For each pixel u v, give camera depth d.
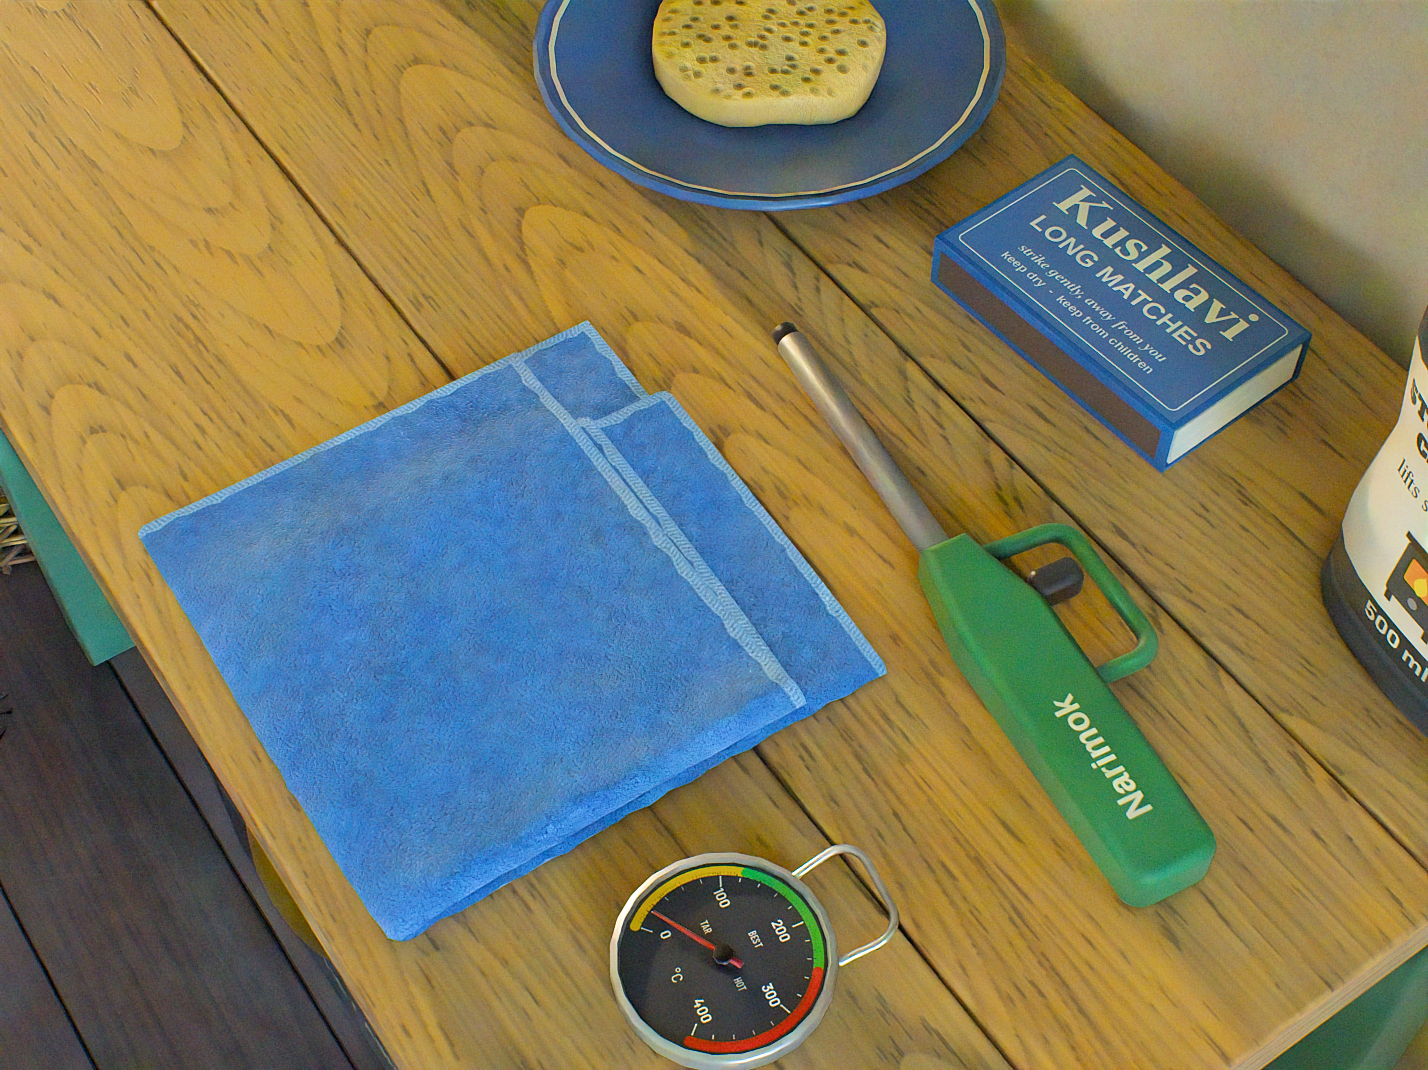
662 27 0.755
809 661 0.606
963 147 0.747
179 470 0.658
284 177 0.741
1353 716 0.597
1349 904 0.560
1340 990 0.547
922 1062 0.534
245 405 0.675
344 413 0.672
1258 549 0.635
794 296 0.702
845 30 0.749
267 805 0.583
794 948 0.543
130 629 0.633
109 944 1.253
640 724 0.588
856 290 0.704
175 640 0.618
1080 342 0.658
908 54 0.768
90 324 0.697
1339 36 0.654
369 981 0.549
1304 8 0.662
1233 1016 0.541
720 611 0.613
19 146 0.752
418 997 0.546
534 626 0.610
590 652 0.604
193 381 0.681
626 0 0.785
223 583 0.621
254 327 0.696
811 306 0.699
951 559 0.609
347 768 0.581
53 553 1.278
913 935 0.557
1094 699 0.578
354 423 0.669
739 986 0.537
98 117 0.762
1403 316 0.691
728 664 0.601
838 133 0.742
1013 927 0.557
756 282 0.707
